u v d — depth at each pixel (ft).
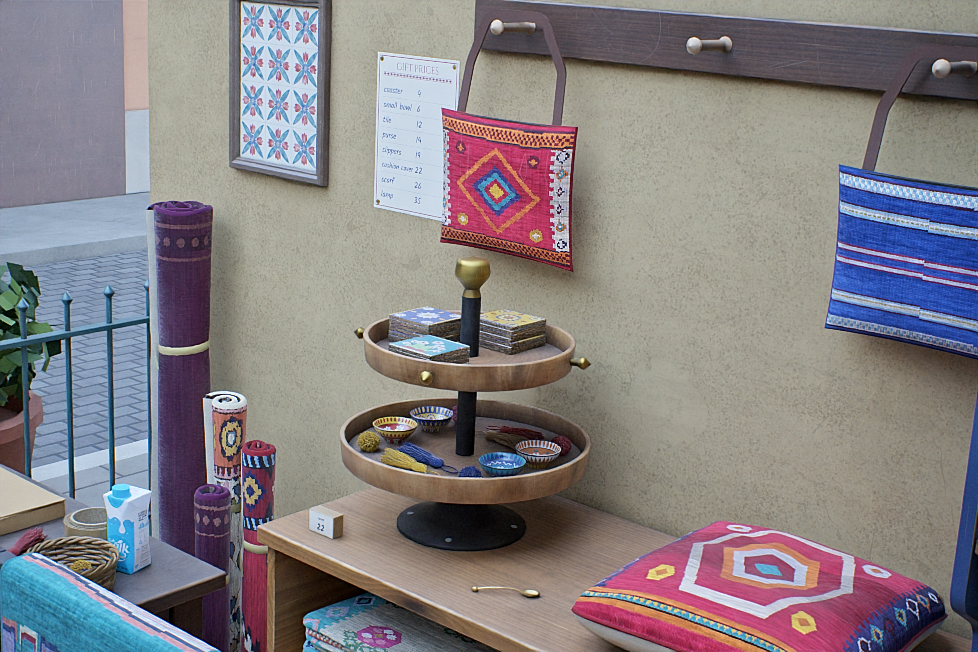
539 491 7.453
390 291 9.300
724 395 7.736
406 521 8.025
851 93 6.978
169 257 9.962
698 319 7.769
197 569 8.219
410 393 9.328
